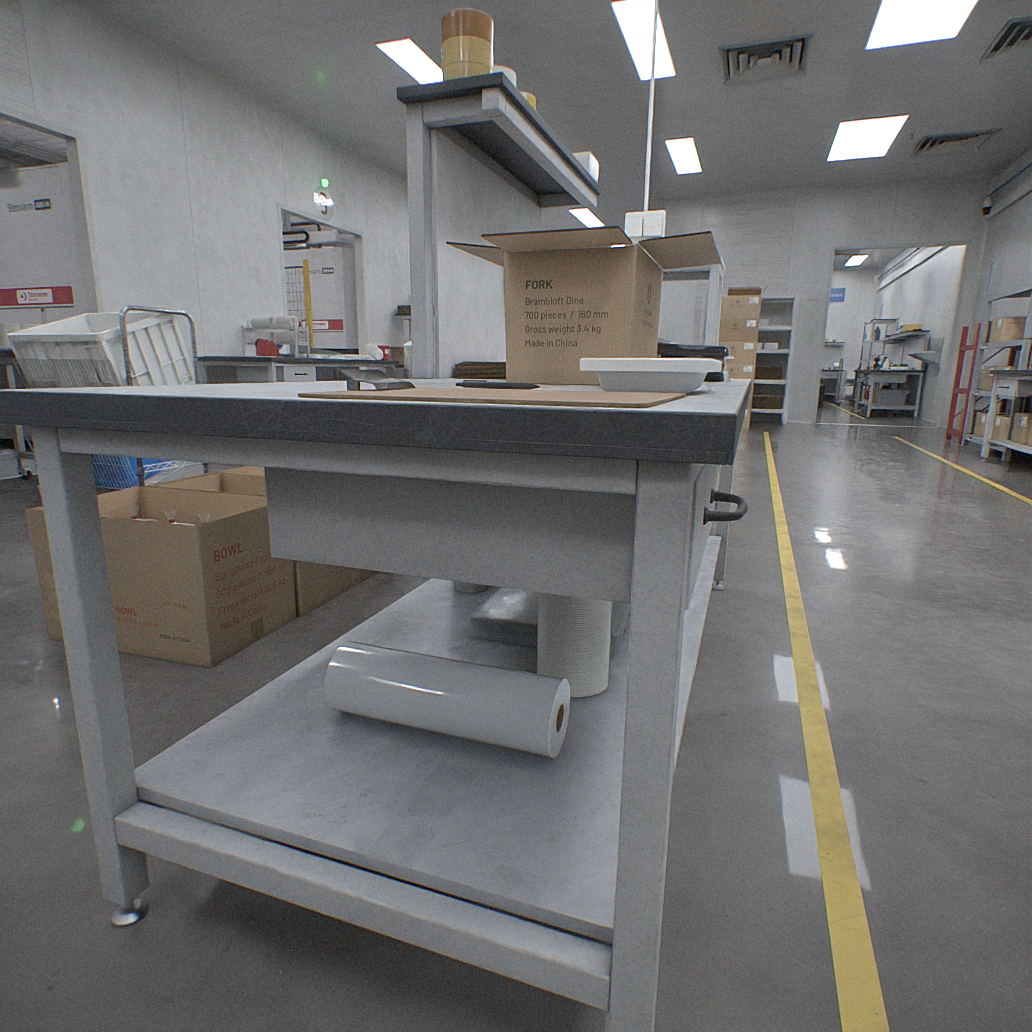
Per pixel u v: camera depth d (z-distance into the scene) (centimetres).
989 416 535.6
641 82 548.3
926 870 97.1
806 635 182.7
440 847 74.8
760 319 912.1
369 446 57.9
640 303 112.2
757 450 602.3
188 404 59.9
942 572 241.5
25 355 323.9
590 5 432.7
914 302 1153.3
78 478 73.8
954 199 809.7
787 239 880.7
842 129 646.5
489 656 124.3
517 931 65.9
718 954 82.8
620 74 533.8
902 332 1060.0
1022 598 214.6
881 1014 75.3
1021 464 528.0
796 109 601.7
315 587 197.8
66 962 80.8
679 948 83.6
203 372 545.9
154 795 84.2
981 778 119.3
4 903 89.5
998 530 306.6
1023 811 110.4
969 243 813.4
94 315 352.8
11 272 500.2
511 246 106.8
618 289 106.1
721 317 792.3
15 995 76.5
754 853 100.2
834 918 88.4
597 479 51.4
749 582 227.9
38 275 491.3
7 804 109.6
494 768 89.6
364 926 70.6
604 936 64.7
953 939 85.4
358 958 81.8
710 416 44.5
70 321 346.9
